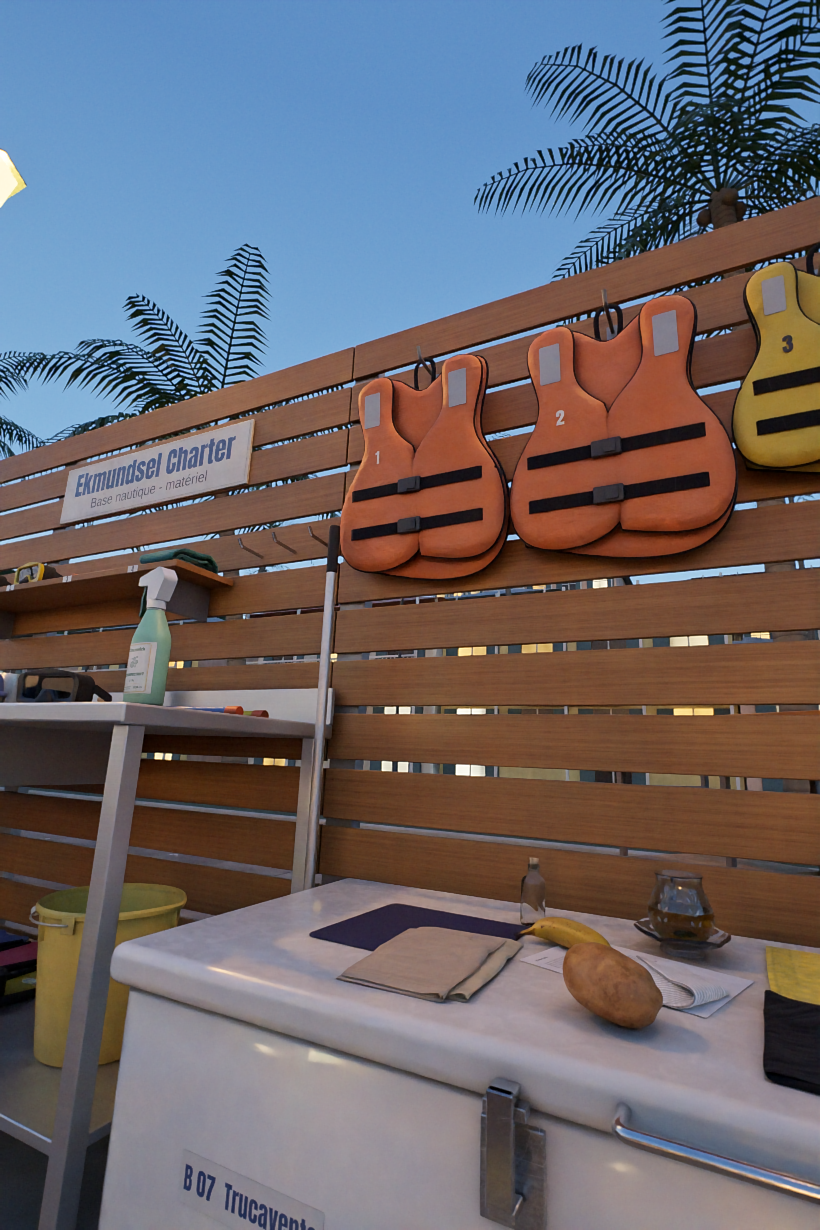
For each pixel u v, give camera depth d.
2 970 1.377
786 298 1.129
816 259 1.238
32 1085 1.027
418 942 0.826
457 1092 0.583
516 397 1.491
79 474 2.277
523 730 1.297
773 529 1.162
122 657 1.948
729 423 1.244
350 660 1.543
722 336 1.291
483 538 1.335
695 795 1.122
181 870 1.641
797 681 1.089
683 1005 0.657
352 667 1.534
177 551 1.640
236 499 1.869
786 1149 0.454
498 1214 0.512
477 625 1.402
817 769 1.047
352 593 1.586
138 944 0.807
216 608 1.803
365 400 1.546
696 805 1.118
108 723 1.002
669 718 1.172
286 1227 0.627
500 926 0.953
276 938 0.855
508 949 0.829
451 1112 0.580
